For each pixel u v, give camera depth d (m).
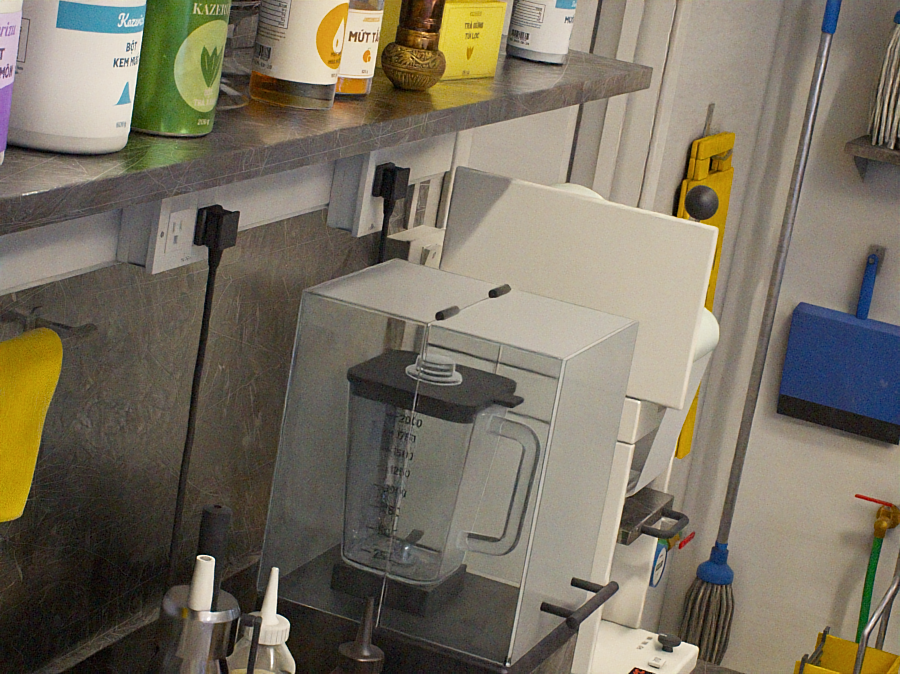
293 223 2.432
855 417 4.355
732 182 4.263
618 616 2.702
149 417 2.226
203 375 2.316
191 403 2.099
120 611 2.271
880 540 4.322
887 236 4.304
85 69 1.532
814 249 4.360
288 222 2.419
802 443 4.432
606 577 2.496
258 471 2.507
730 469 4.495
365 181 2.408
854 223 4.323
